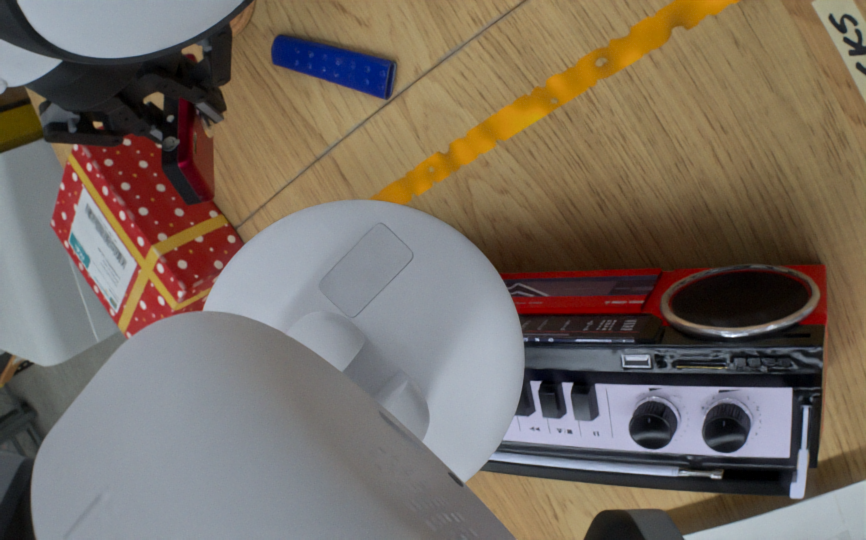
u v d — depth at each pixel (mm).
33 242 947
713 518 464
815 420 283
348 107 488
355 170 509
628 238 417
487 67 420
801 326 293
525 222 452
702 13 335
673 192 390
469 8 408
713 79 349
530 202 444
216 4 144
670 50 355
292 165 540
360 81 461
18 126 1774
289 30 487
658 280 392
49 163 962
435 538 51
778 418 295
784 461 302
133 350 55
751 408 301
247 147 559
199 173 404
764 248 371
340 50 461
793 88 325
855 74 301
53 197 975
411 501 56
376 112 480
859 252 338
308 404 56
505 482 560
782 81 327
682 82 359
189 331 57
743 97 343
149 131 388
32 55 225
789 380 287
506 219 459
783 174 348
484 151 446
